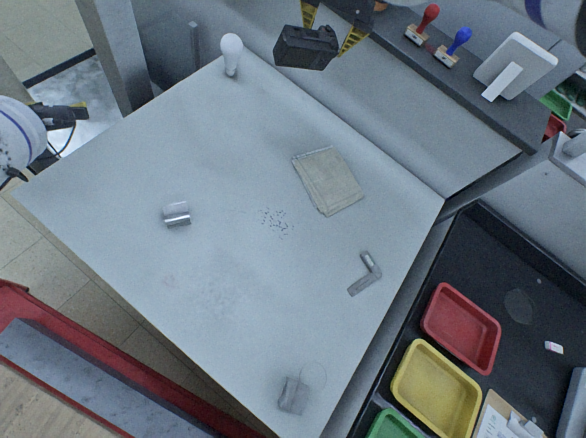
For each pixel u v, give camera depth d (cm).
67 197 60.5
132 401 91.6
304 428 54.0
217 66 84.2
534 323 72.1
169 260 60.3
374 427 51.8
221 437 97.1
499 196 73.3
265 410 53.8
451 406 59.3
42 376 88.9
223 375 54.5
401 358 61.2
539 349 69.6
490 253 77.6
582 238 67.7
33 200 58.8
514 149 63.5
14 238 123.9
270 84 86.1
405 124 75.7
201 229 64.4
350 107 82.6
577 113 261.6
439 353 59.9
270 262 65.1
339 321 63.4
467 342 65.6
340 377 59.0
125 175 65.3
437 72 60.1
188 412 102.0
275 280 63.8
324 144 81.7
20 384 45.9
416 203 81.0
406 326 64.3
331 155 79.1
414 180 84.2
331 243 70.3
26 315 102.2
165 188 66.2
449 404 59.3
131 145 68.4
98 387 91.1
